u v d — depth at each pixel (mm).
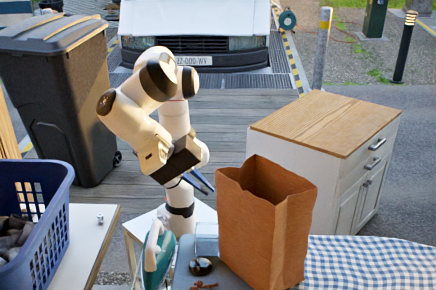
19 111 3198
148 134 1028
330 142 2401
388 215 3167
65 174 1462
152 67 1014
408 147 4003
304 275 1422
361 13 8511
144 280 1390
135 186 3544
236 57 5691
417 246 1525
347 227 2788
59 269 1442
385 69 5773
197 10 5648
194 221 1848
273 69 5837
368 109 2755
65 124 3118
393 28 7552
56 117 3102
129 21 5793
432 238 2949
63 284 1386
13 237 1466
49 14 3184
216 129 4387
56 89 2904
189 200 1767
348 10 8733
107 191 3488
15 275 1112
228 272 1439
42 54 2725
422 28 7574
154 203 3341
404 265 1454
